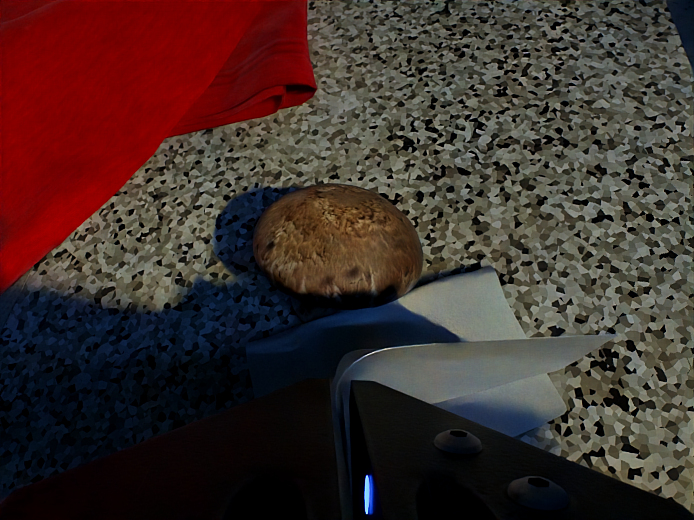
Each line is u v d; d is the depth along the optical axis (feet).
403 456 0.222
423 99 0.694
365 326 0.521
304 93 0.720
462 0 0.775
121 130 0.703
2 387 0.584
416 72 0.719
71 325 0.609
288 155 0.682
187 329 0.586
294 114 0.714
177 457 0.209
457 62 0.717
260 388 0.505
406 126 0.677
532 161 0.625
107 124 0.706
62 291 0.633
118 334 0.595
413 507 0.180
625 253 0.554
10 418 0.565
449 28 0.751
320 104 0.716
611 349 0.510
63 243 0.668
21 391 0.579
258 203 0.653
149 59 0.729
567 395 0.496
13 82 0.696
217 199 0.665
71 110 0.706
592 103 0.652
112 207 0.684
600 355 0.509
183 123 0.721
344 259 0.467
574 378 0.502
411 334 0.519
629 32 0.700
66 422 0.554
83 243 0.663
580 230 0.574
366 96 0.711
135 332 0.593
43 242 0.642
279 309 0.581
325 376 0.506
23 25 0.718
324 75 0.741
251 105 0.696
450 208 0.610
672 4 0.904
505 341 0.295
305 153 0.680
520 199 0.603
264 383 0.506
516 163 0.627
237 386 0.546
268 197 0.655
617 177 0.598
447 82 0.702
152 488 0.183
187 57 0.734
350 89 0.721
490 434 0.252
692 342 0.502
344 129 0.689
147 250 0.644
